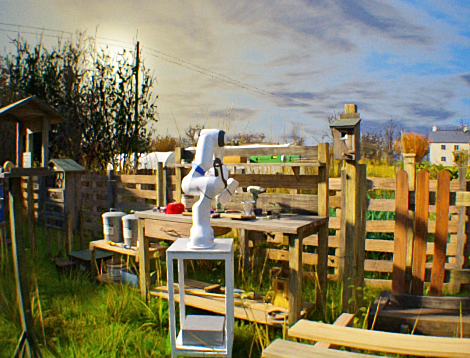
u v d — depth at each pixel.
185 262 3.690
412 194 2.336
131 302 3.136
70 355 2.316
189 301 3.012
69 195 4.426
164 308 2.994
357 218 2.741
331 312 3.091
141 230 3.236
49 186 4.661
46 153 1.882
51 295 3.383
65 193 4.375
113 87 14.628
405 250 2.352
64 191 4.385
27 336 1.893
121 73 14.726
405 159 2.396
